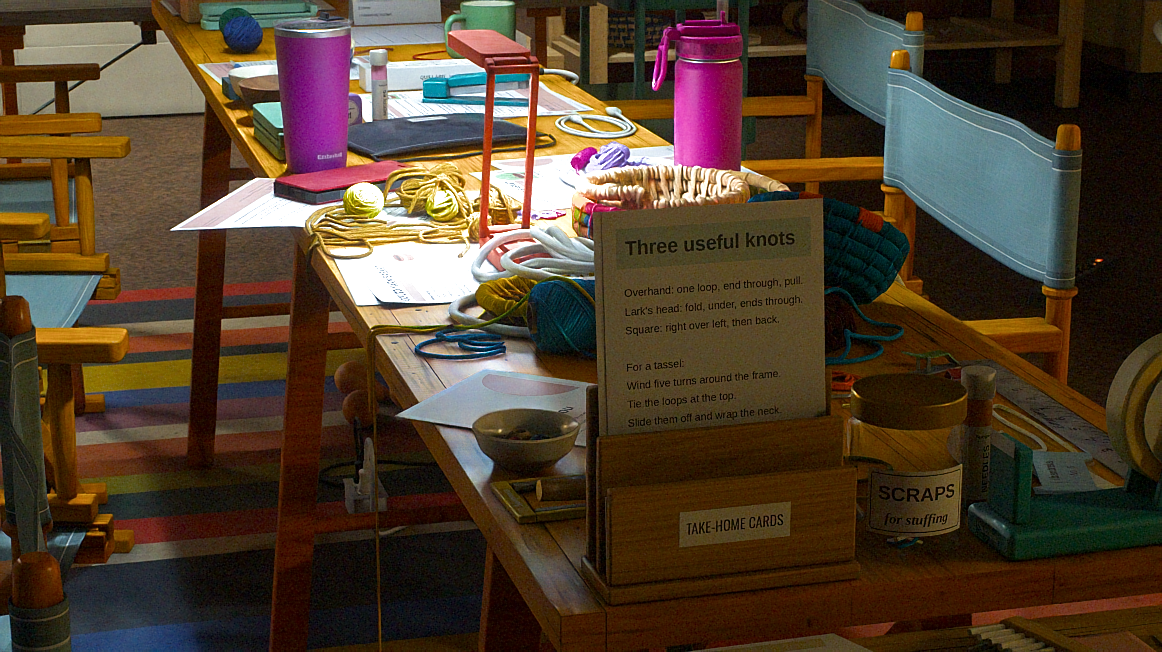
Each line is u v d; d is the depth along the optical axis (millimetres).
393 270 2114
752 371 1363
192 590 3356
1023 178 2420
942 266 5313
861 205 5967
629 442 1329
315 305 2767
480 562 3467
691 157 2359
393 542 3550
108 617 3256
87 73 4038
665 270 1338
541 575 1373
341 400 4280
